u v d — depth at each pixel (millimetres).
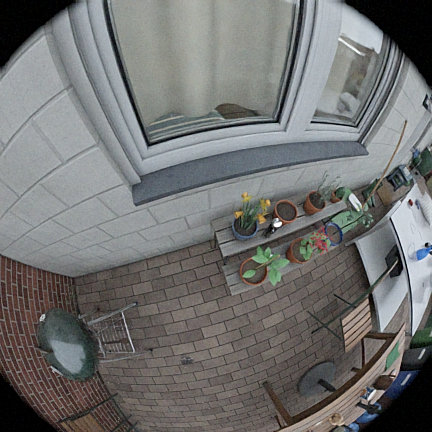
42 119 187
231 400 839
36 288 738
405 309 852
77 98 227
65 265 984
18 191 288
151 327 1173
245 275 749
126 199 617
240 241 846
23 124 150
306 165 796
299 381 856
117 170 490
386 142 708
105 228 748
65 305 1025
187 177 625
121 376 922
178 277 1356
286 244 1112
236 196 896
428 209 599
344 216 1231
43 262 797
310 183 1038
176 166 651
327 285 1251
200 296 1287
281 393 822
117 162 489
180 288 1317
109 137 390
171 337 1140
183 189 619
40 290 779
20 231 433
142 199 592
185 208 844
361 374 350
